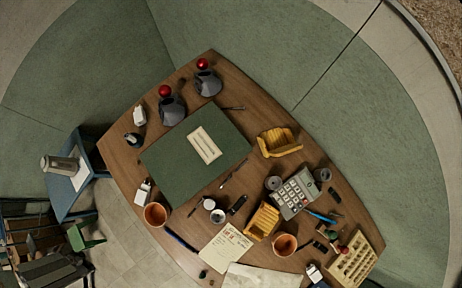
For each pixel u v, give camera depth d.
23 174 0.502
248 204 0.422
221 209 0.387
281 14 0.222
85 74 0.615
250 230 0.400
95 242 0.920
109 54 0.653
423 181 0.163
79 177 0.717
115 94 0.934
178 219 0.412
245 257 0.394
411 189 0.204
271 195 0.414
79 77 0.593
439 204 0.123
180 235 0.404
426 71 0.077
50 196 0.684
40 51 0.260
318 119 0.382
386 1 0.061
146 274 1.014
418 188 0.182
